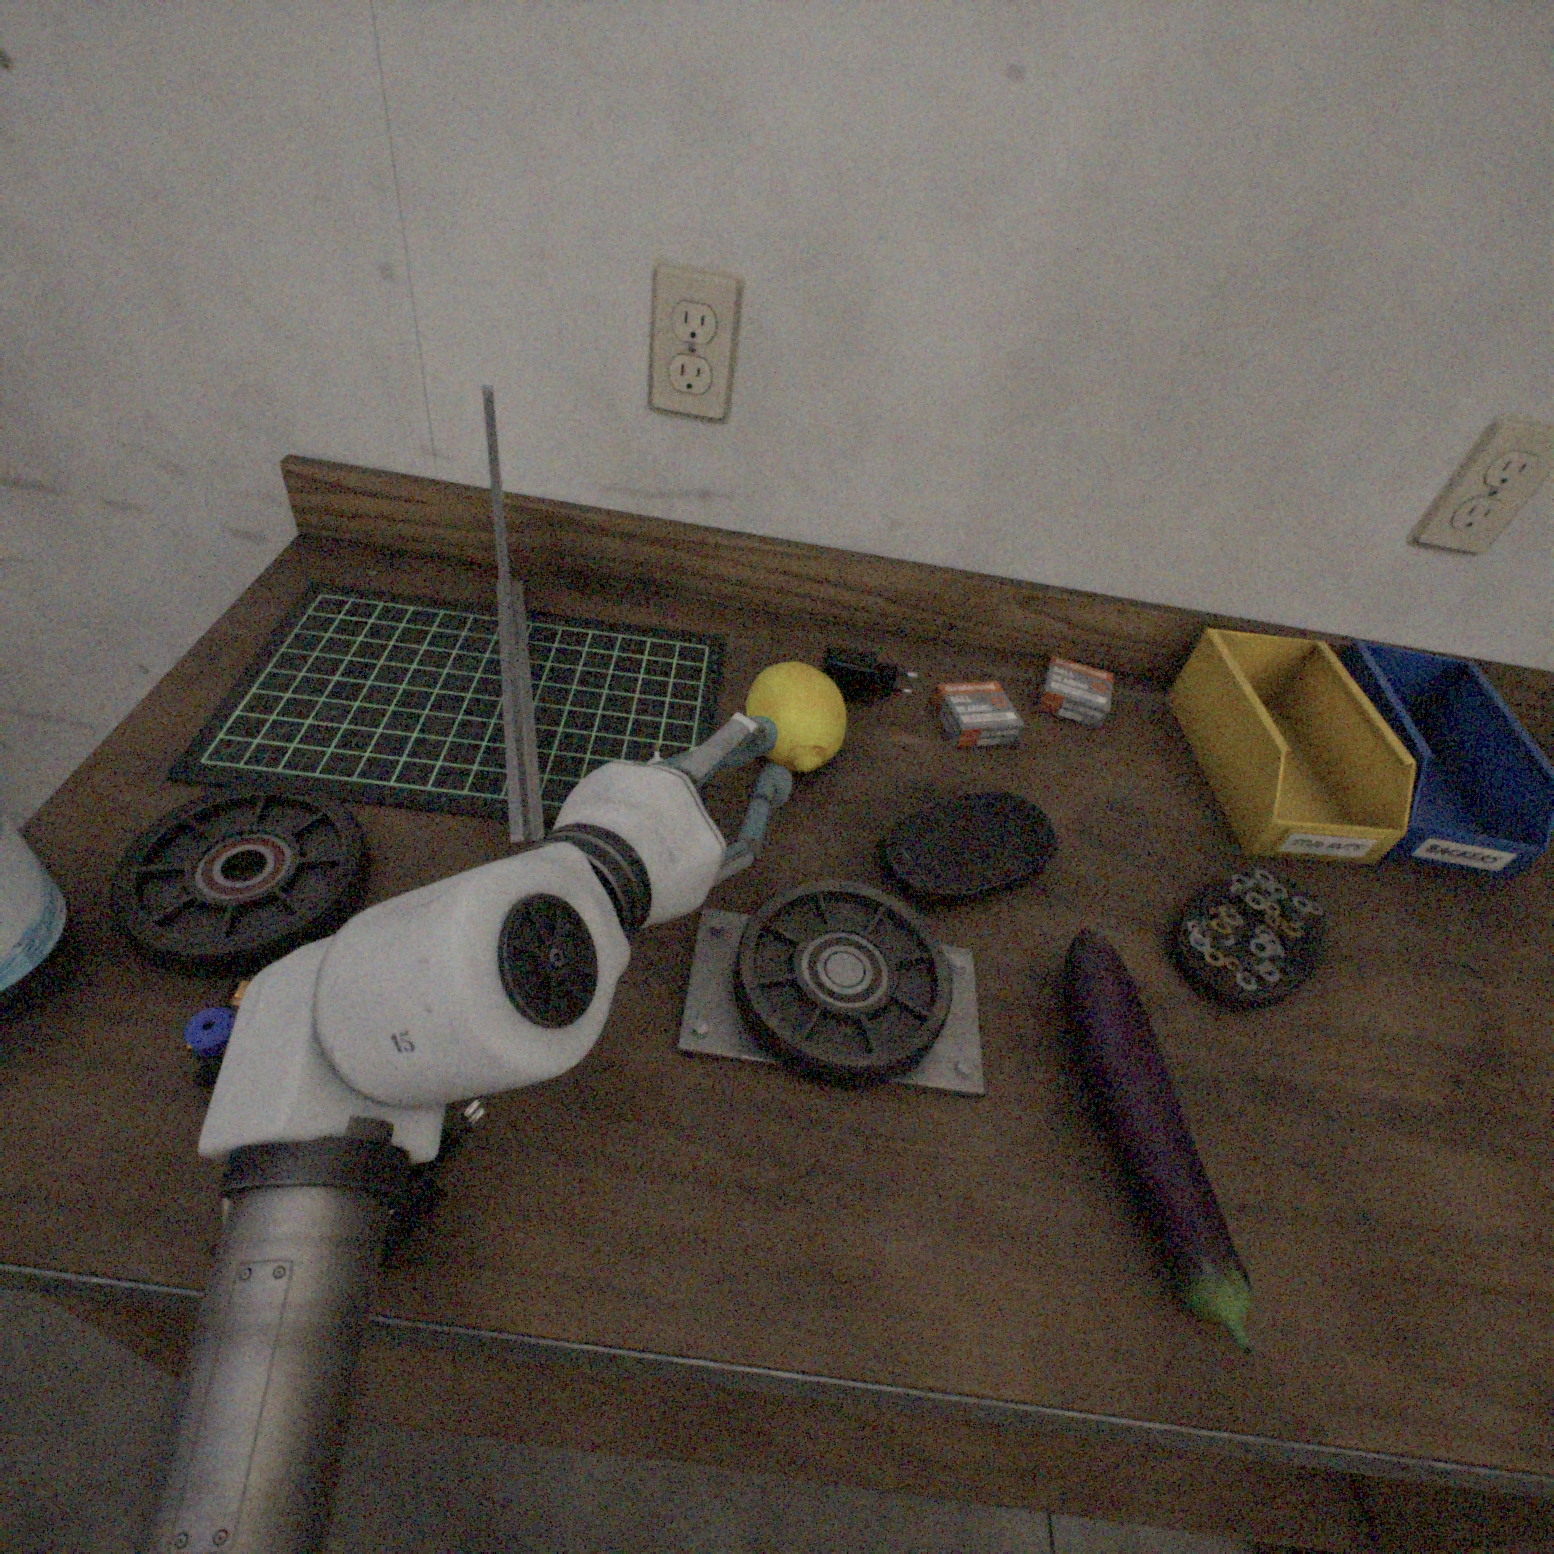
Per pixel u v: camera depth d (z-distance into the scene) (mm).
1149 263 620
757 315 667
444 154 611
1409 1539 887
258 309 696
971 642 831
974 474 739
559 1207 439
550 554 804
